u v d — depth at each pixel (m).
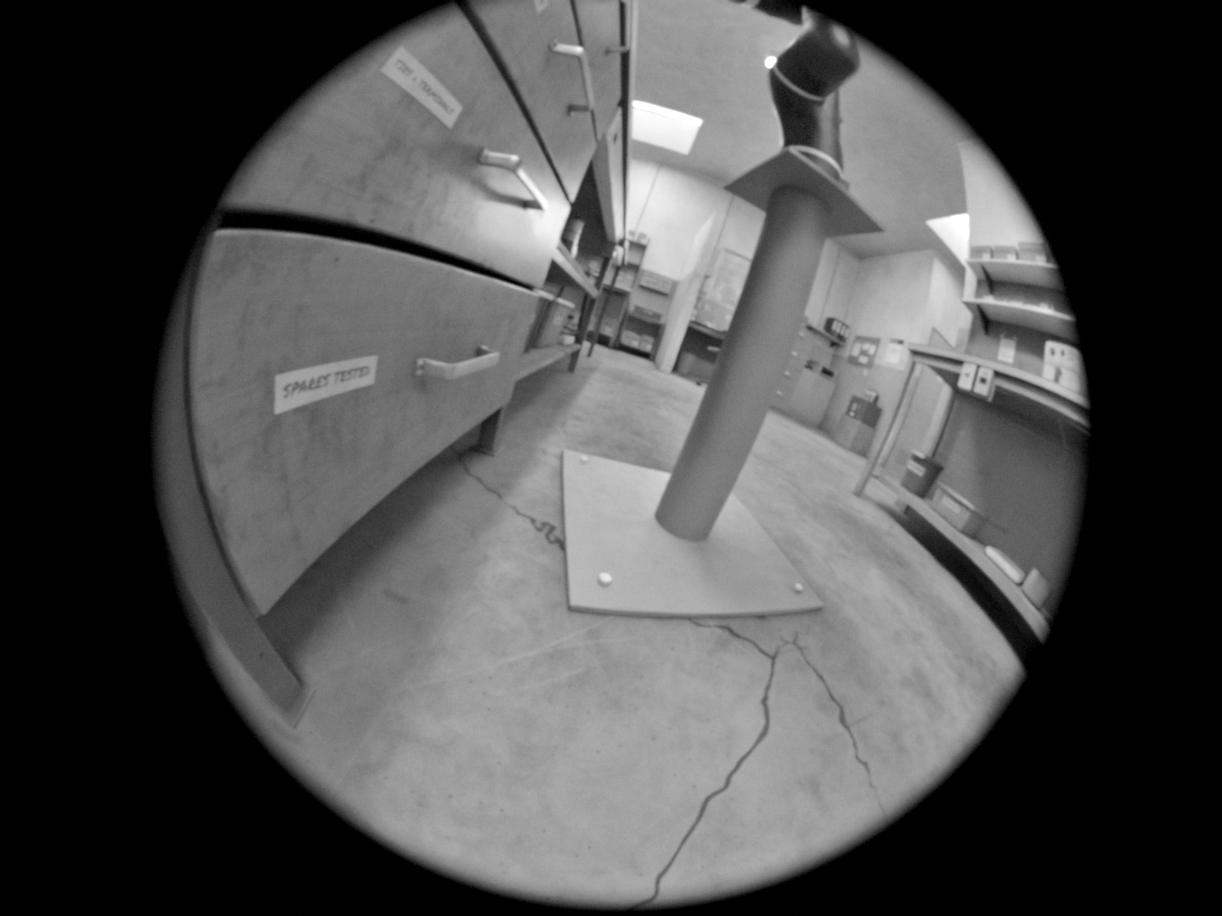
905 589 0.655
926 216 2.032
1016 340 0.769
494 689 0.249
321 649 0.184
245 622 0.084
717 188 4.084
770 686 0.331
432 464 0.576
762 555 0.636
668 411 1.754
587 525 0.559
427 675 0.230
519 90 0.178
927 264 2.692
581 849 0.107
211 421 0.063
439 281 0.249
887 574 0.720
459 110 0.137
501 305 0.424
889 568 0.762
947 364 0.982
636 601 0.423
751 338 0.500
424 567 0.357
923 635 0.456
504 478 0.629
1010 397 0.715
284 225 0.112
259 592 0.097
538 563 0.449
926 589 0.677
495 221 0.296
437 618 0.299
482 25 0.071
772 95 0.366
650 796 0.175
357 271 0.144
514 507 0.555
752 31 0.853
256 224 0.086
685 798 0.174
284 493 0.128
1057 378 0.360
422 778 0.127
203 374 0.052
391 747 0.140
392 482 0.276
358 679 0.183
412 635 0.263
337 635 0.210
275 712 0.083
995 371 0.680
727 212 4.208
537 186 0.280
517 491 0.604
